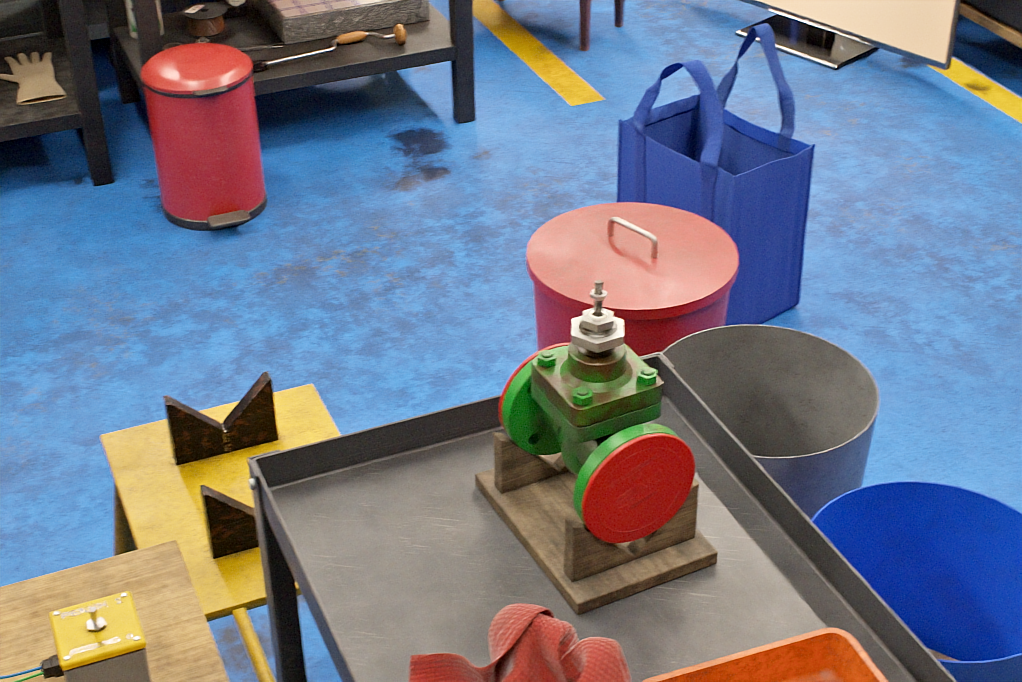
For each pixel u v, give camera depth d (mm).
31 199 3744
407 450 1578
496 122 4079
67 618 1238
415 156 3918
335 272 3445
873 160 3878
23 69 3879
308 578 1362
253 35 4021
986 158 3881
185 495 1979
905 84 4258
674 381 1626
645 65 4380
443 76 4329
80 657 1201
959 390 3048
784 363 2432
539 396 1399
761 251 3144
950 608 2169
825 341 2373
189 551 1889
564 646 1266
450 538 1468
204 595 1824
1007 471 2834
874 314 3282
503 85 4275
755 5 4581
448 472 1551
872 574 2161
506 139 3994
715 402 2475
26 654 1274
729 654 1337
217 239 3573
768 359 2437
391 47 3947
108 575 1353
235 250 3530
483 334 3230
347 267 3463
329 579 1421
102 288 3397
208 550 1890
